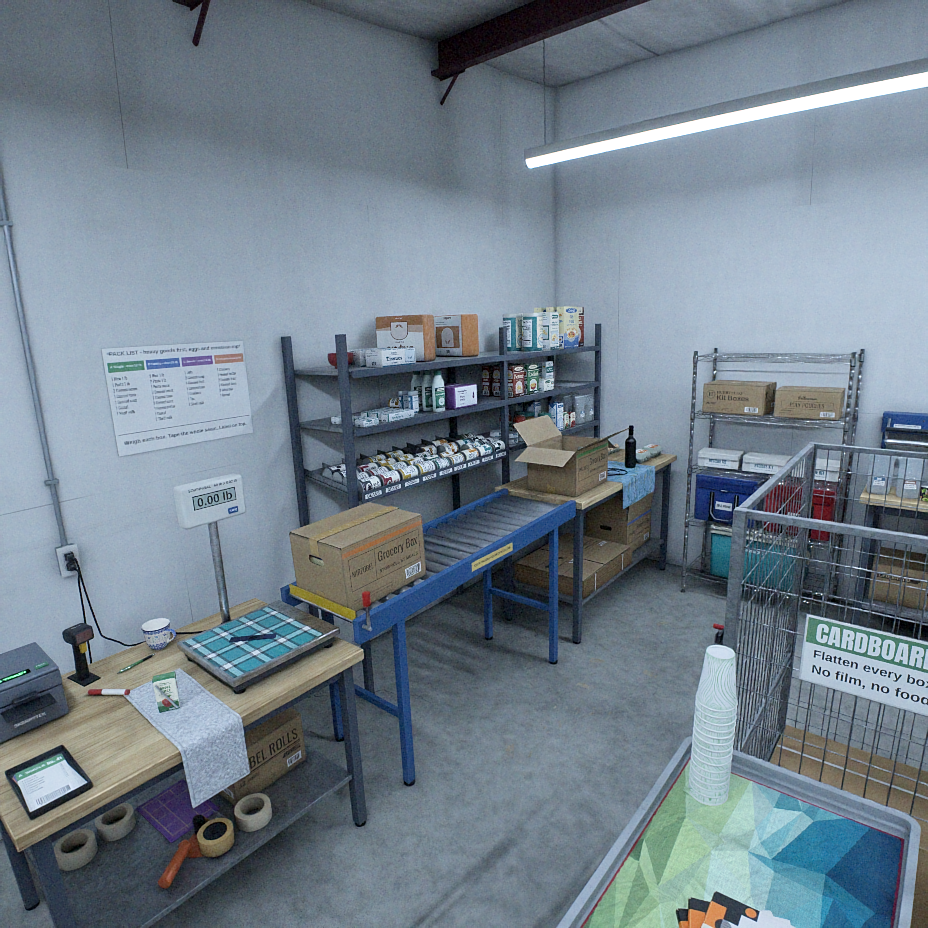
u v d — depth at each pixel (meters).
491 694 2.954
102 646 2.345
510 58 3.614
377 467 2.973
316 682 1.887
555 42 3.423
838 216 3.346
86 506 2.242
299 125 2.740
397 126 3.195
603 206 4.234
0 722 1.563
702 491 3.807
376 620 2.111
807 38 3.251
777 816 1.154
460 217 3.675
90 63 2.055
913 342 3.240
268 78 2.589
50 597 2.179
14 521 2.062
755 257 3.673
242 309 2.642
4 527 2.040
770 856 1.065
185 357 2.467
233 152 2.514
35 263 2.015
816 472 3.386
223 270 2.550
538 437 3.493
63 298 2.097
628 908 0.983
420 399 3.192
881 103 3.104
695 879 1.030
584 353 4.569
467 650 3.370
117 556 2.353
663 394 4.236
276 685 1.833
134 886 1.676
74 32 2.002
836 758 2.155
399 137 3.216
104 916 1.581
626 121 4.004
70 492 2.193
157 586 2.494
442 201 3.535
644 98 3.896
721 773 1.176
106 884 1.682
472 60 3.162
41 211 2.008
